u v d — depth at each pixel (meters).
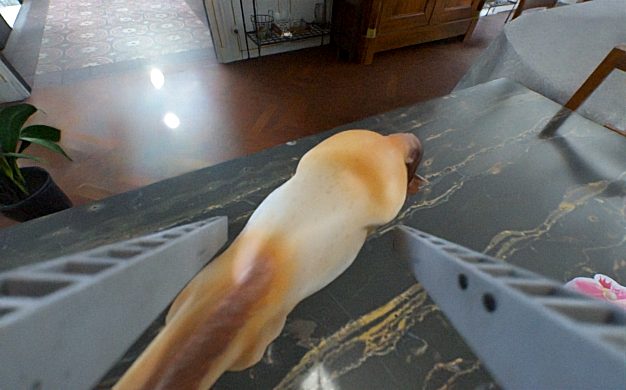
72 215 0.409
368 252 0.389
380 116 0.625
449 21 2.713
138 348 0.298
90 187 1.415
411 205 0.451
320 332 0.317
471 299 0.057
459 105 0.673
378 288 0.355
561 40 1.084
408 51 2.808
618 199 0.482
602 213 0.458
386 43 2.500
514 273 0.059
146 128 1.765
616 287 0.360
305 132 1.811
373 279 0.363
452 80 2.413
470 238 0.413
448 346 0.313
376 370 0.294
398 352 0.307
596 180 0.512
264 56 2.574
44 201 1.156
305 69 2.430
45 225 0.396
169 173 1.507
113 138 1.684
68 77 2.154
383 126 0.599
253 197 0.448
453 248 0.077
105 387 0.274
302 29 2.281
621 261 0.398
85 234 0.389
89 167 1.510
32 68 2.225
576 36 1.124
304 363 0.296
